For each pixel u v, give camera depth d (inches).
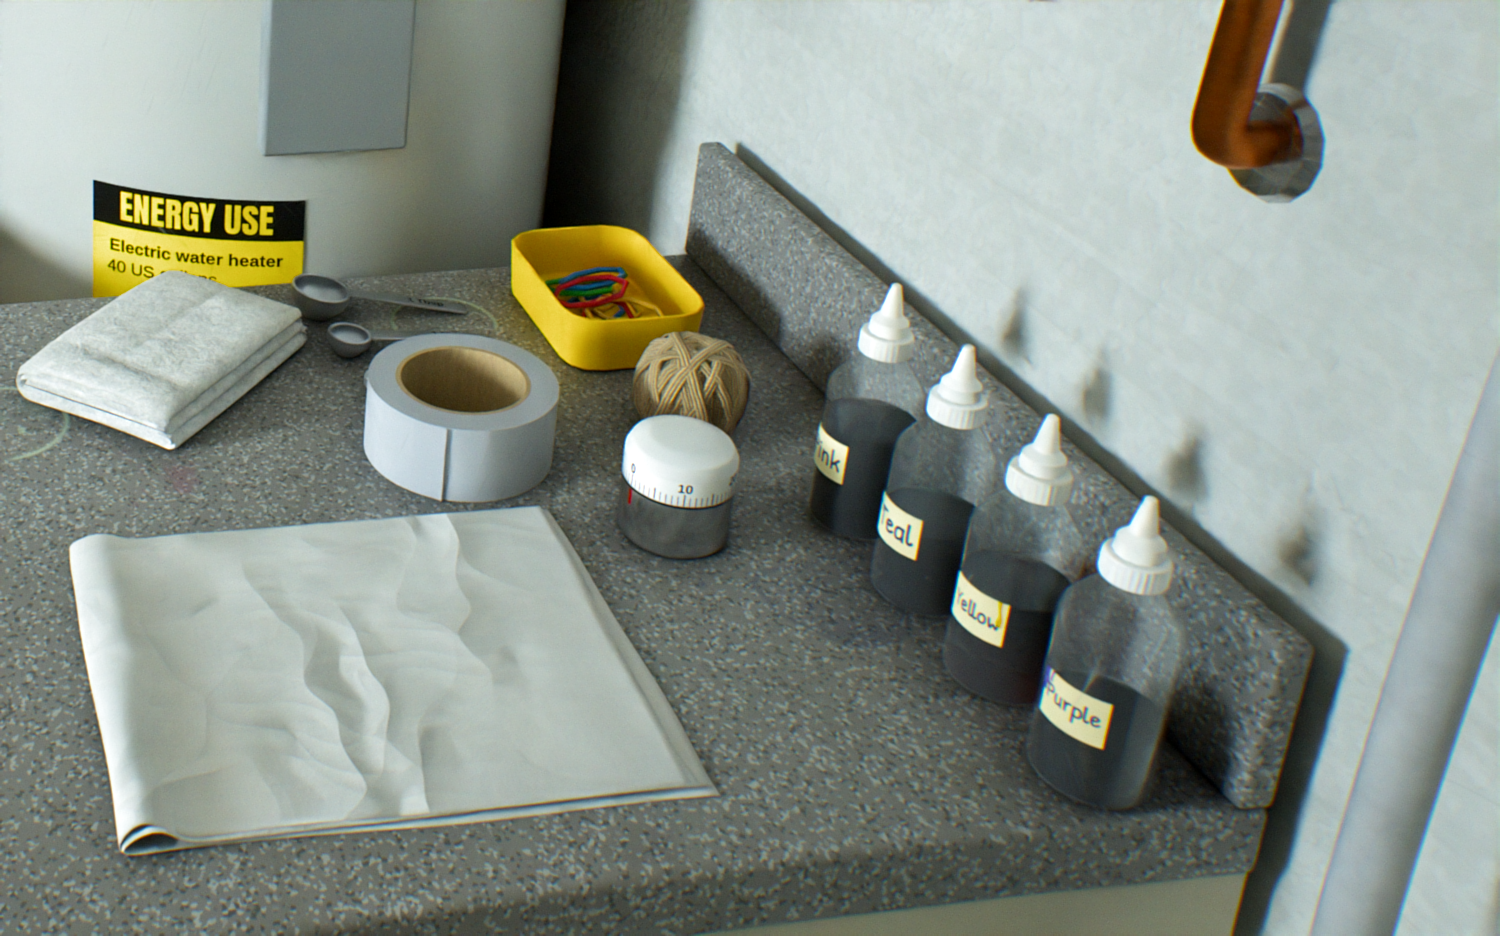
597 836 33.66
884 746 36.24
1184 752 36.52
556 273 53.20
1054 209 40.89
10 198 57.03
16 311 50.37
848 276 46.50
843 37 48.58
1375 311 33.18
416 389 45.57
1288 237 34.83
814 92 50.13
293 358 48.60
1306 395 34.72
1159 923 36.37
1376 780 29.45
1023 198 41.87
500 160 56.96
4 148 56.54
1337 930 30.51
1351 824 29.98
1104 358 39.70
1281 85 34.69
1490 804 32.10
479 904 32.24
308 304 49.83
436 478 42.69
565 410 46.79
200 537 40.78
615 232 53.12
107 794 34.04
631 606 39.66
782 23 51.57
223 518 41.90
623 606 39.65
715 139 55.82
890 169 46.83
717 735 36.21
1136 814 35.14
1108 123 39.10
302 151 52.65
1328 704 34.95
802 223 49.04
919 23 45.28
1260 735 34.74
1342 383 33.95
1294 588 35.40
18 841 32.98
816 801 34.80
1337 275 33.87
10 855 32.69
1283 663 34.11
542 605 39.27
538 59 57.25
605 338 48.08
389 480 43.56
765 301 50.63
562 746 35.44
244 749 34.95
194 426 44.78
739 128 54.32
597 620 38.91
